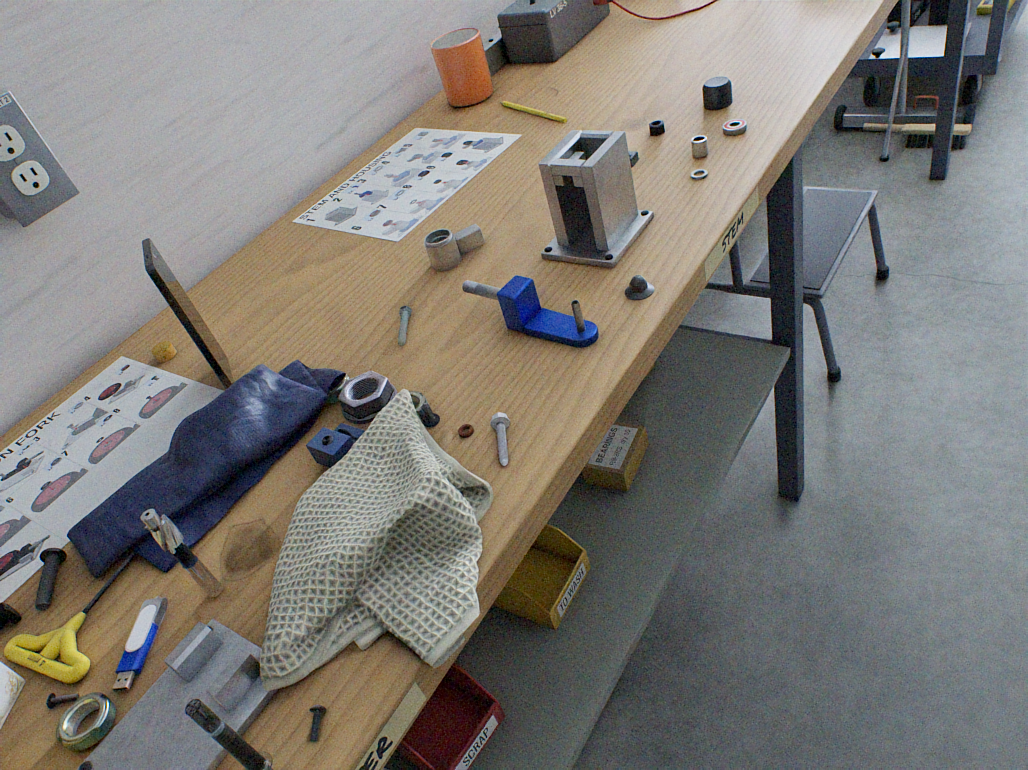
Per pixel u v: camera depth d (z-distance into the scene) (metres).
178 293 0.775
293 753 0.503
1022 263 1.896
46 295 0.900
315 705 0.513
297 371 0.791
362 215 1.057
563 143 0.813
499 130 1.148
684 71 1.130
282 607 0.552
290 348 0.859
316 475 0.694
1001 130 2.332
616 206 0.815
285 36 1.083
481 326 0.796
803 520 1.528
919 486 1.517
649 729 1.310
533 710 0.944
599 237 0.816
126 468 0.774
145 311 1.000
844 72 1.045
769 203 1.141
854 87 2.764
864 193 1.853
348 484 0.633
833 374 1.754
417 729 0.961
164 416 0.824
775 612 1.403
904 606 1.352
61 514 0.747
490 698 0.925
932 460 1.553
